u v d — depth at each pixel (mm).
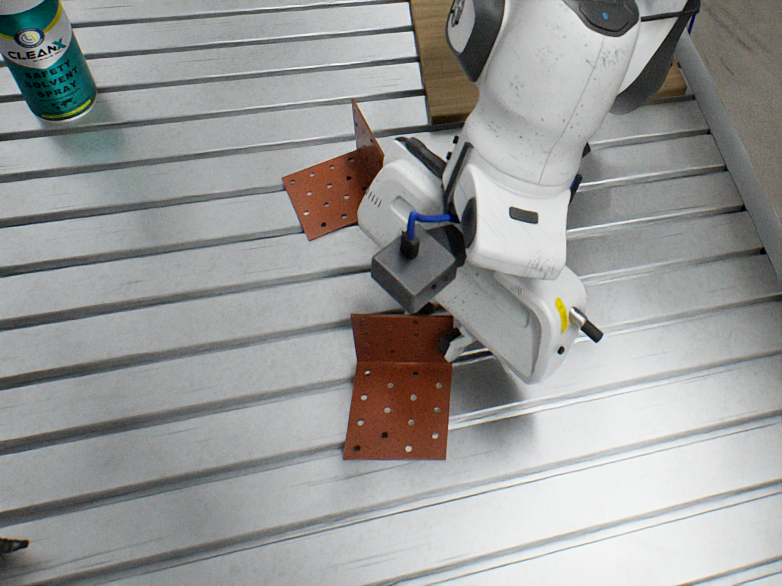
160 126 840
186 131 840
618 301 765
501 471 650
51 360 667
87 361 670
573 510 637
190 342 691
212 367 679
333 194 805
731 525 643
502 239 526
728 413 704
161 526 596
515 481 657
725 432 705
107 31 921
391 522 616
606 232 831
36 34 750
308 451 648
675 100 964
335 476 633
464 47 584
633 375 718
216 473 633
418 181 627
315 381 681
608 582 606
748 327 763
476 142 557
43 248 733
